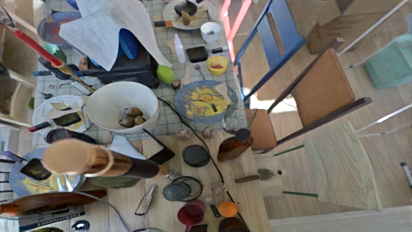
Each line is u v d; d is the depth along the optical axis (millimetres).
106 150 177
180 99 449
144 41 379
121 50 380
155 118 359
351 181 380
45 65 344
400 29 1435
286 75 1346
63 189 368
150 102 414
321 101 456
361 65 1358
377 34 1426
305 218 1052
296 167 1175
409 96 1290
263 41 566
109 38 320
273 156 733
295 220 1030
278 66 517
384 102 1281
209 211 398
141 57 387
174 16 524
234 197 405
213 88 459
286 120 1257
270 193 698
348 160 383
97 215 399
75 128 441
